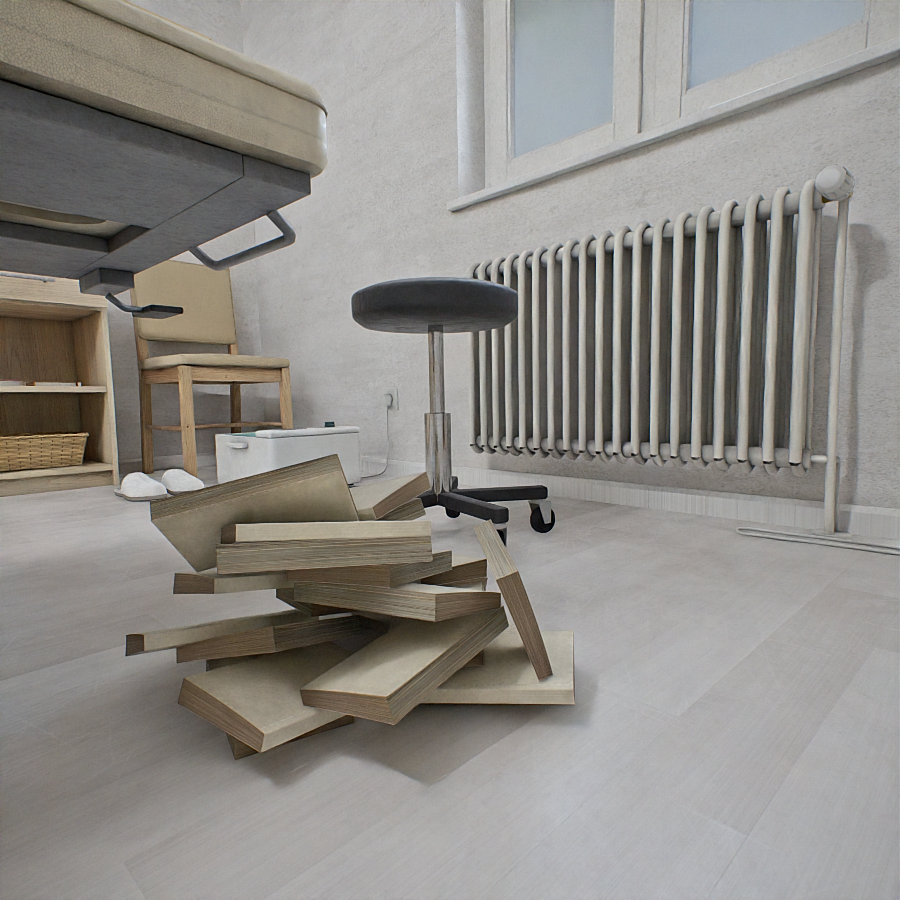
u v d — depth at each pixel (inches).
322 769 19.26
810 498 51.72
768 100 51.37
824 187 42.99
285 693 20.52
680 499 59.18
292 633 21.99
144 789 18.60
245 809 17.54
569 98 71.65
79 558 46.24
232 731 18.68
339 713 20.87
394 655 20.59
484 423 71.26
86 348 90.38
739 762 19.33
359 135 91.08
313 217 101.46
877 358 47.76
